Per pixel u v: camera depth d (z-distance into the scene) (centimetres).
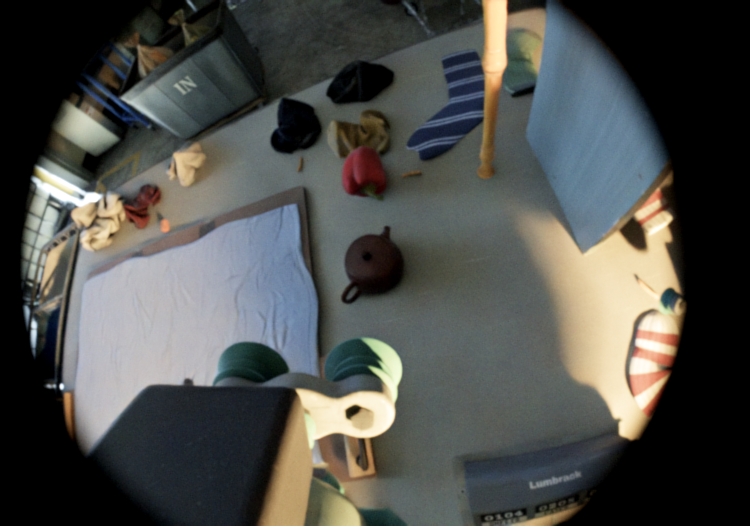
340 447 40.9
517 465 30.0
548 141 39.7
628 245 36.8
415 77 59.9
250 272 56.5
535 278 40.1
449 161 50.7
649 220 35.5
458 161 50.1
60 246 108.8
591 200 33.0
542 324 38.0
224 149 73.9
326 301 50.0
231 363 11.4
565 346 36.1
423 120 55.4
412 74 60.4
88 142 275.3
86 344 68.7
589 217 34.5
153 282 65.7
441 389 39.8
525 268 41.0
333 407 9.8
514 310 39.8
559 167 38.9
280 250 55.7
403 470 37.9
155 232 73.1
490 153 41.9
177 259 65.0
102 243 78.0
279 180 63.1
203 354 54.1
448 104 54.4
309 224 56.5
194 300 59.2
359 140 56.4
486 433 36.1
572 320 36.8
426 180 51.0
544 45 31.4
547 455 30.4
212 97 186.7
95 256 81.3
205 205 69.1
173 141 247.6
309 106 65.1
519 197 44.5
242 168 68.7
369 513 6.5
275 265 55.0
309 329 48.3
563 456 28.6
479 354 39.6
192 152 74.3
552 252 40.4
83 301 74.9
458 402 38.5
